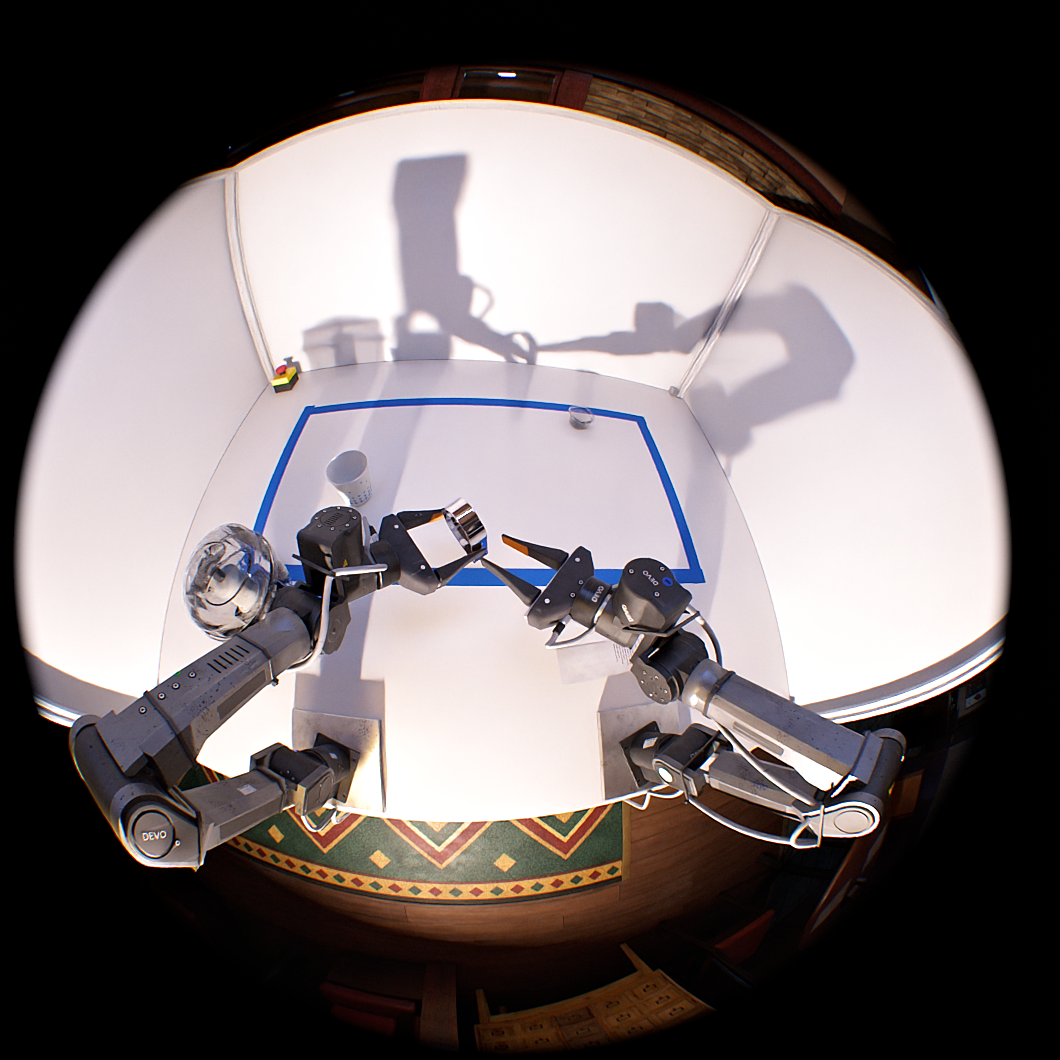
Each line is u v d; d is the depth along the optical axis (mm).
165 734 75
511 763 431
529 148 248
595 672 514
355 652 473
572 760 442
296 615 245
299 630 238
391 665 475
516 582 405
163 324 208
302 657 244
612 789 412
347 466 569
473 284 639
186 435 437
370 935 525
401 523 424
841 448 389
